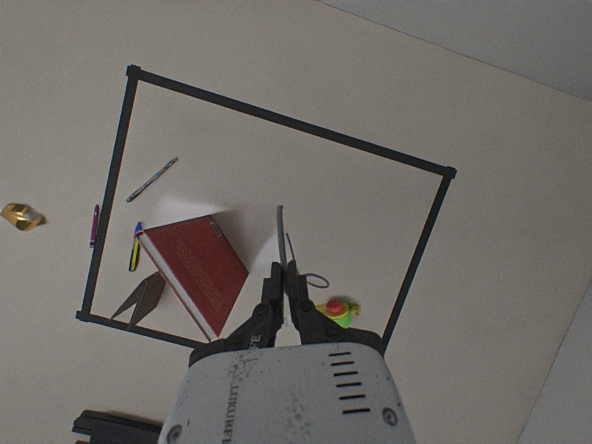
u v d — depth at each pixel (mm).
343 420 79
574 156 511
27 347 516
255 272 515
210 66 462
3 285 498
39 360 520
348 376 93
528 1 347
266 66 466
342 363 98
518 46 423
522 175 512
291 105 477
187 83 464
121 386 535
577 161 513
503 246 530
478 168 506
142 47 454
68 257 496
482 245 527
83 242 494
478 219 520
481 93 488
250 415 83
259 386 92
